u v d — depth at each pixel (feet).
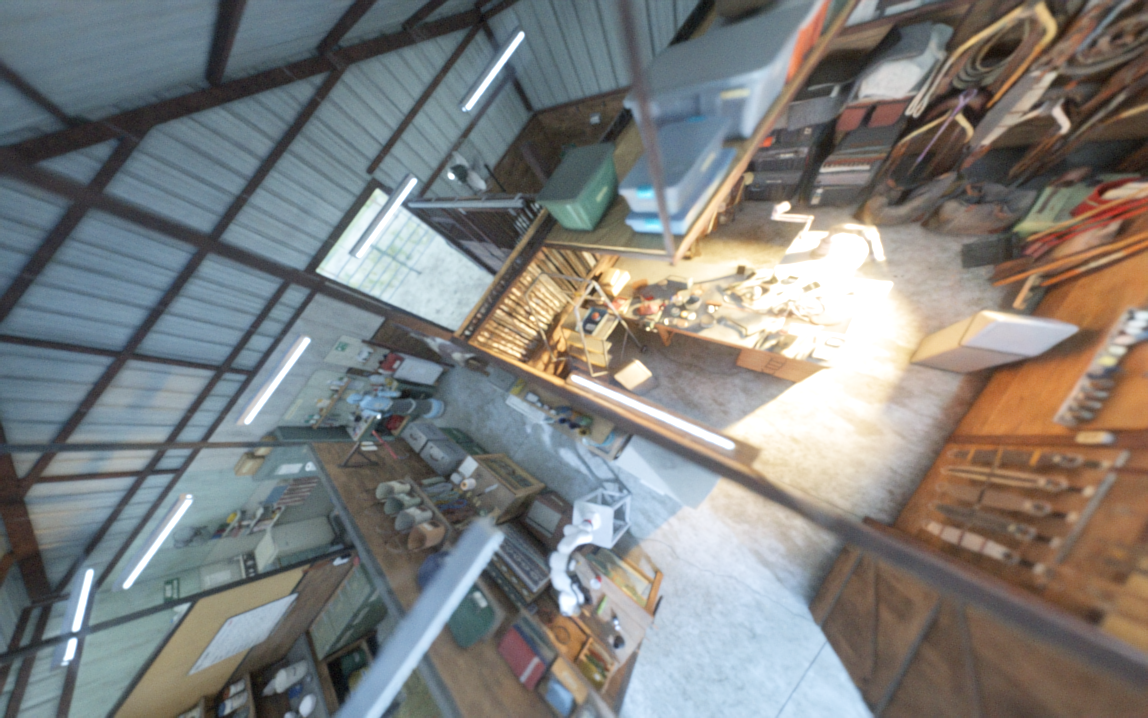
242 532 15.165
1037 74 6.567
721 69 5.325
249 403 8.512
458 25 11.780
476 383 17.076
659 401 11.720
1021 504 5.032
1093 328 6.072
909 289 9.281
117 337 9.617
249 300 11.483
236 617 9.893
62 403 9.502
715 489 9.799
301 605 11.919
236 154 9.521
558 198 6.422
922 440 7.991
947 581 2.728
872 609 5.894
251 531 15.930
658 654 8.979
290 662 12.426
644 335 13.080
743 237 12.535
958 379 8.082
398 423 17.807
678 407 11.296
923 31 7.386
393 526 8.524
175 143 8.623
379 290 27.990
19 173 2.881
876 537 3.029
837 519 3.207
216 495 13.889
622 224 7.007
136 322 9.738
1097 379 5.209
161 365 10.642
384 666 3.361
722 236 13.018
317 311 13.152
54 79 5.575
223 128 9.090
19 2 3.690
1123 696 2.780
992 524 5.224
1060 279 7.197
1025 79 6.702
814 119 9.176
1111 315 5.900
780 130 10.126
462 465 12.079
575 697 5.536
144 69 6.563
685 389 11.413
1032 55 6.420
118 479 11.313
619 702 6.357
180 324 10.472
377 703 3.288
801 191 11.446
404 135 12.425
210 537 13.830
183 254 9.742
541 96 14.916
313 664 11.890
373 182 12.303
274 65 9.196
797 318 7.831
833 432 8.912
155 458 11.647
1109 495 4.286
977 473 6.131
